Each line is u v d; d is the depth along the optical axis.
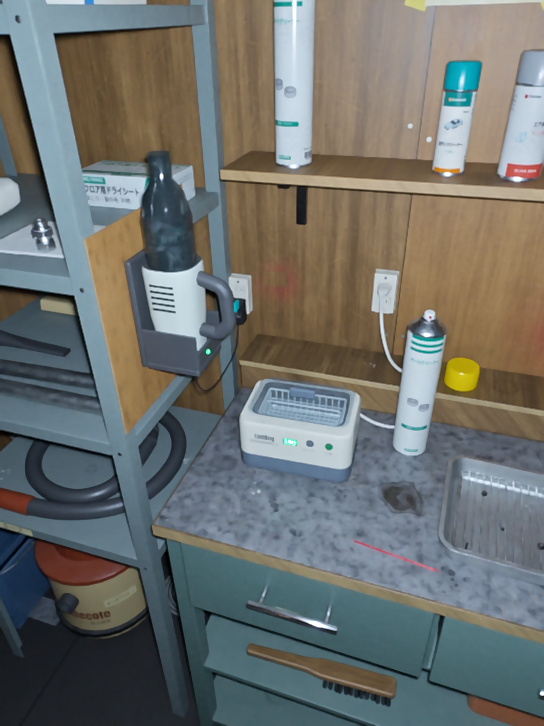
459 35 0.881
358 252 1.127
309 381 1.188
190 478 1.010
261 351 1.242
